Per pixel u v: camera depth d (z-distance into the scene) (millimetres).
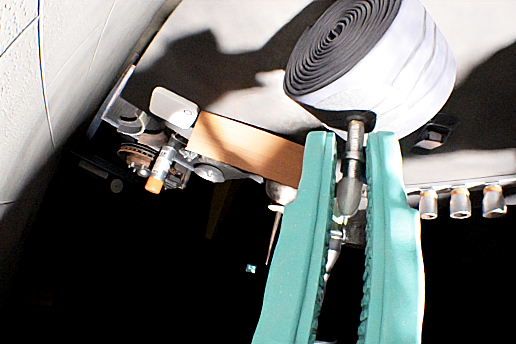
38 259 1584
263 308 56
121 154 1100
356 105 91
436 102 84
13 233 479
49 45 194
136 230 5583
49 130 454
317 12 130
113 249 5103
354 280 12466
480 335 6749
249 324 8173
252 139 276
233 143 276
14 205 393
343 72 82
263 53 177
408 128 95
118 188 1504
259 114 260
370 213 71
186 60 203
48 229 3944
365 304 56
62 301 3974
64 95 419
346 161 91
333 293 12593
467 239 2037
